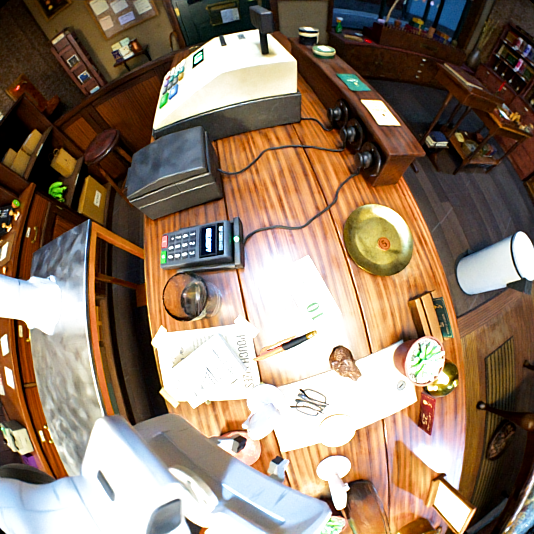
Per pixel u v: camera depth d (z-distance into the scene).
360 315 0.383
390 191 0.442
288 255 0.423
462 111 1.699
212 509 0.084
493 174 1.427
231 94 0.390
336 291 0.398
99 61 1.112
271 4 1.070
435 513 0.204
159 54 1.384
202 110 0.414
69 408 0.354
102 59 1.110
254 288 0.412
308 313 0.391
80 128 0.989
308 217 0.439
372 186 0.444
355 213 0.423
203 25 1.222
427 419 0.285
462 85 0.596
